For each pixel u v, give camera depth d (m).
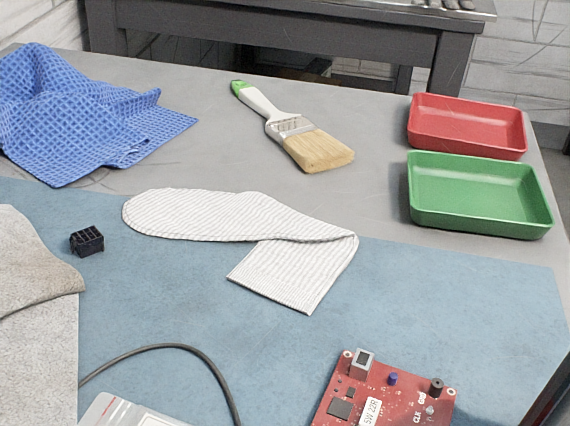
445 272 0.509
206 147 0.654
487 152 0.651
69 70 0.672
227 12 0.986
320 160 0.620
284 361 0.422
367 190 0.605
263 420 0.383
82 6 1.061
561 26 2.104
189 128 0.686
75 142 0.620
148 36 1.390
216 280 0.484
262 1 0.949
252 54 2.263
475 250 0.538
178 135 0.671
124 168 0.607
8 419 0.368
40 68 0.666
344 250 0.518
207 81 0.789
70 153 0.613
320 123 0.714
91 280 0.476
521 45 2.167
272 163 0.636
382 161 0.652
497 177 0.625
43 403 0.376
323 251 0.515
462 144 0.652
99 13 1.020
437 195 0.598
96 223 0.534
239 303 0.465
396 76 2.324
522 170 0.620
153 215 0.540
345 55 0.990
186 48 1.685
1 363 0.401
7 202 0.551
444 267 0.514
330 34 0.974
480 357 0.436
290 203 0.579
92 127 0.630
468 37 0.925
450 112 0.741
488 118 0.733
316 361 0.424
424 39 0.950
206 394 0.396
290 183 0.607
